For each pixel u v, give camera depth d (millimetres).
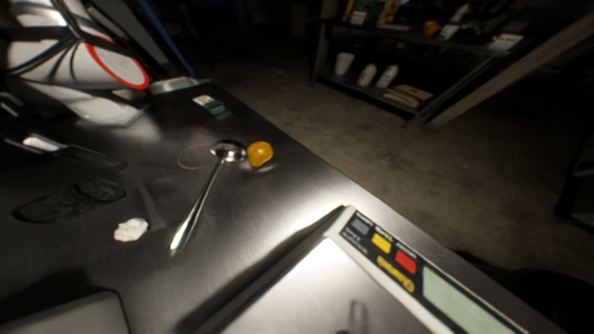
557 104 1903
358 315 127
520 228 1042
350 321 125
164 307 194
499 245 974
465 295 174
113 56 296
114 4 1785
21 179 312
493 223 1061
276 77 2552
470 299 172
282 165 341
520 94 2250
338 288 138
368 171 1336
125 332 175
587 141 1523
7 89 307
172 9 3255
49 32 239
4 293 201
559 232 1027
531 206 1143
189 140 390
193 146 376
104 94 380
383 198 1174
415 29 1247
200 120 444
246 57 3034
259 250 235
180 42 3812
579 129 1736
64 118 444
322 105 2011
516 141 1599
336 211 275
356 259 171
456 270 221
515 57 2200
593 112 1819
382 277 161
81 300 173
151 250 234
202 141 388
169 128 419
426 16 2197
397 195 1191
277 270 172
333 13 1667
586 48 1816
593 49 1792
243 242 242
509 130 1714
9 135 212
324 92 2237
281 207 279
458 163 1402
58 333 140
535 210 1124
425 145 1549
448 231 1025
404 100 1589
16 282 209
